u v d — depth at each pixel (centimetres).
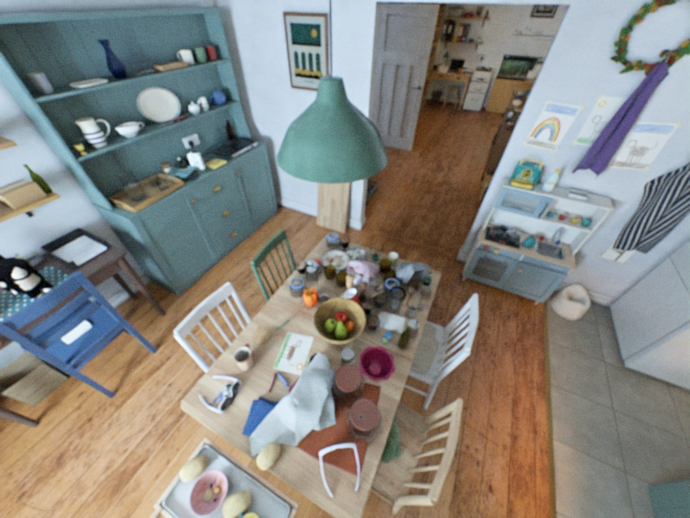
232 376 132.3
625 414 189.8
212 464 107.2
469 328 145.1
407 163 470.3
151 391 198.7
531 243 225.1
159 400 194.3
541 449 174.7
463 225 344.5
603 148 177.1
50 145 176.5
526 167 204.9
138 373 208.0
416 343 145.4
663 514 148.3
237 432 115.4
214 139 283.4
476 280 264.5
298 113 275.1
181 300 257.7
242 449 111.1
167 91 226.4
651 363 198.1
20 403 192.4
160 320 241.8
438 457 171.4
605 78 166.0
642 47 152.4
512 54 625.9
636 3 144.2
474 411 190.4
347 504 99.3
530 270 233.0
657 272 211.5
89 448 173.6
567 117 184.9
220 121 282.7
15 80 144.4
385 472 129.5
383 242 319.8
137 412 188.7
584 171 199.4
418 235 329.6
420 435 140.5
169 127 222.0
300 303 163.8
